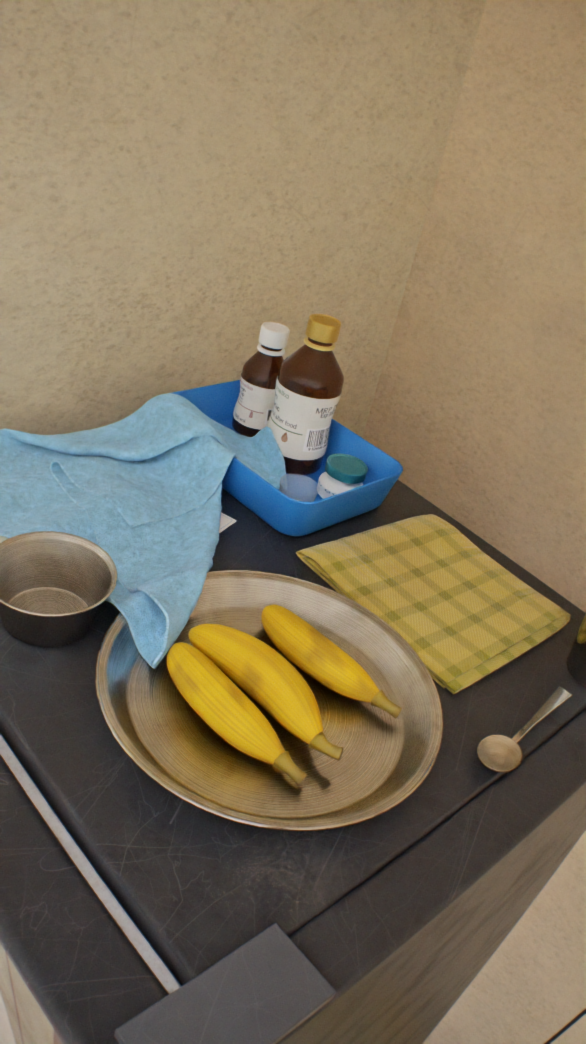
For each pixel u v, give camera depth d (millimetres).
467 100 952
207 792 473
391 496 809
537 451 1011
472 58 930
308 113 826
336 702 557
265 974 380
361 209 960
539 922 1188
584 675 621
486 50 913
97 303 789
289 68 778
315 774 501
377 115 890
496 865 478
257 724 490
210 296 882
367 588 661
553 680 626
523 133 911
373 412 1200
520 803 515
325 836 465
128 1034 342
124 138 707
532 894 773
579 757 560
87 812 444
